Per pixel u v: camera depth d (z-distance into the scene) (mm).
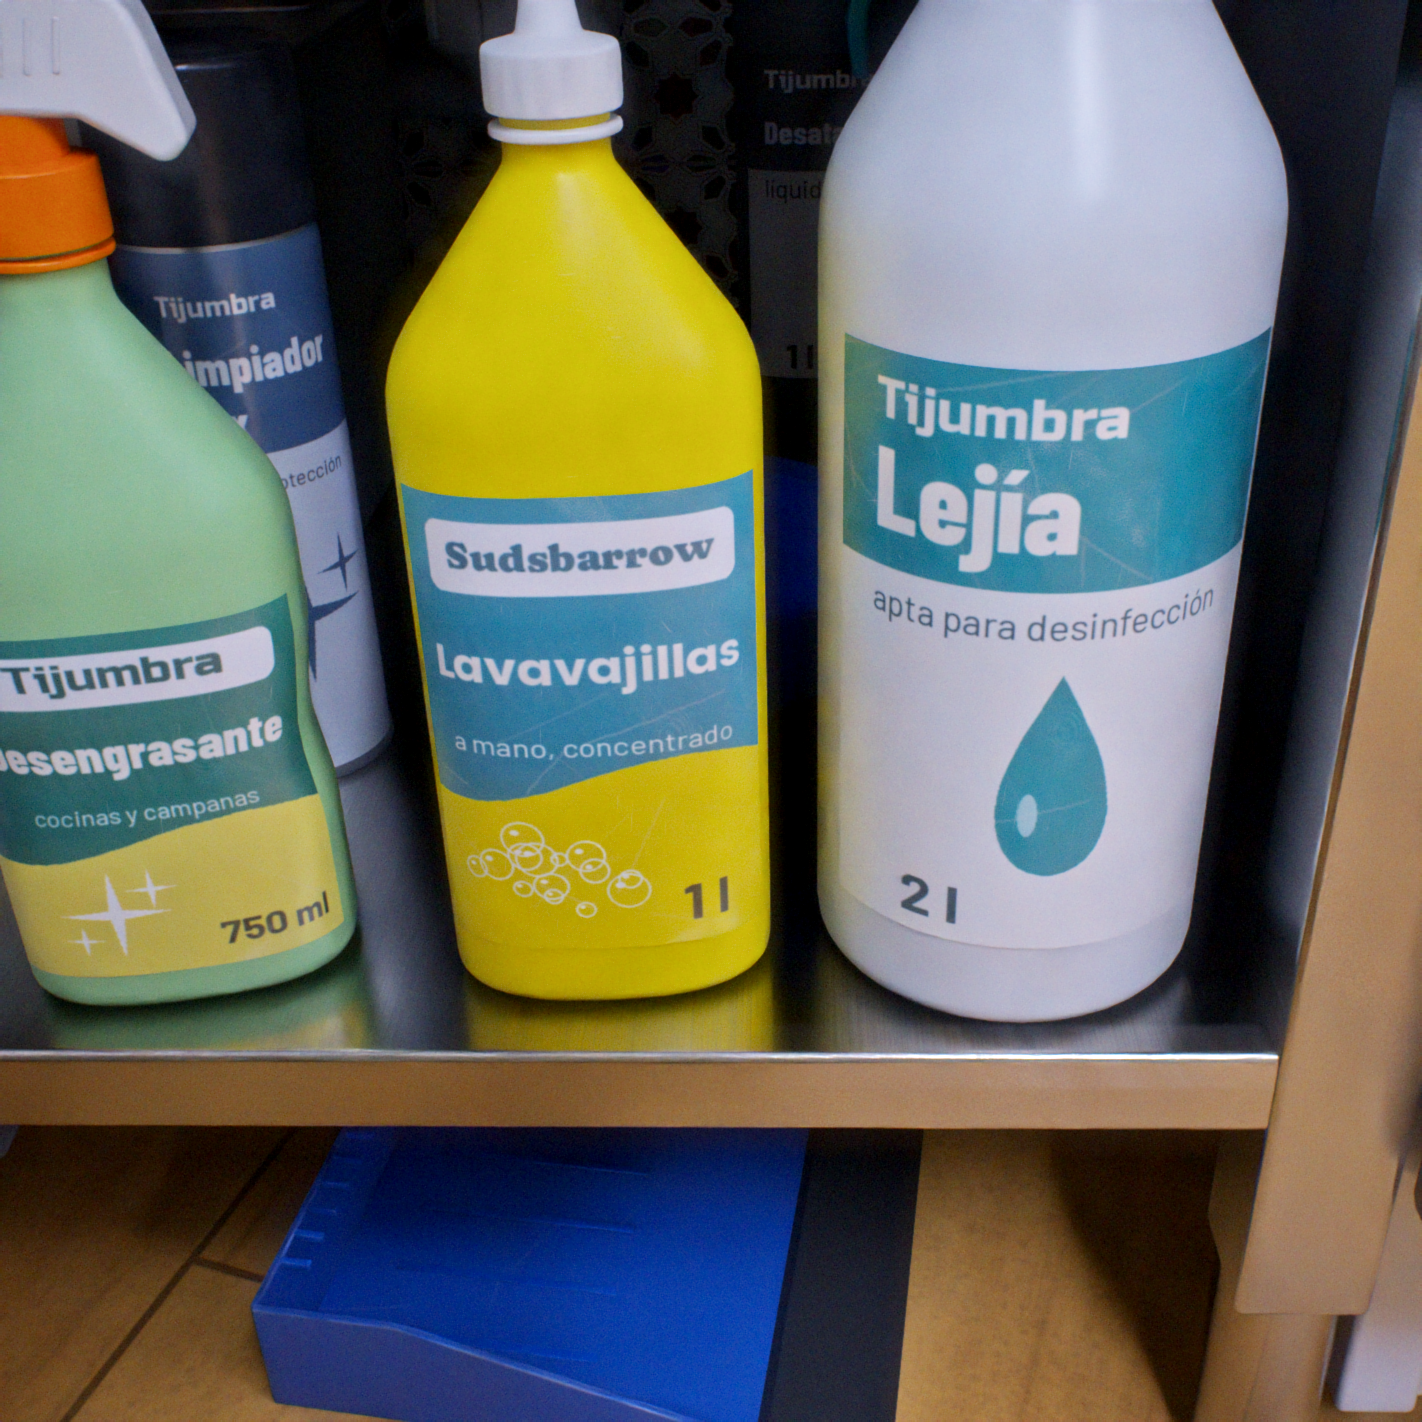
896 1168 669
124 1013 476
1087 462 373
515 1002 475
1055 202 348
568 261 376
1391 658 384
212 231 484
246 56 471
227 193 481
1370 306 372
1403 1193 495
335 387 535
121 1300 625
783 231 821
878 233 370
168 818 447
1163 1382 581
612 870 448
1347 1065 445
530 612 409
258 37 487
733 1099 461
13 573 406
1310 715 417
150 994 473
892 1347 596
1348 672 389
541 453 388
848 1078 456
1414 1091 449
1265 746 583
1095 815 422
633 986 468
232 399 509
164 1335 611
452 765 439
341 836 483
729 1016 468
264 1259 640
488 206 379
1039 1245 635
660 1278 622
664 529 400
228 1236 651
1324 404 549
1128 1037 455
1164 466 377
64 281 390
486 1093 463
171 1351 604
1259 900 465
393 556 742
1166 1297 613
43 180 376
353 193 739
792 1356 587
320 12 715
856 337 387
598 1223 645
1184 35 354
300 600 445
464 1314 611
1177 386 368
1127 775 418
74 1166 685
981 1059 452
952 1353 594
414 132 968
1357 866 413
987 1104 459
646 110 958
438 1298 617
